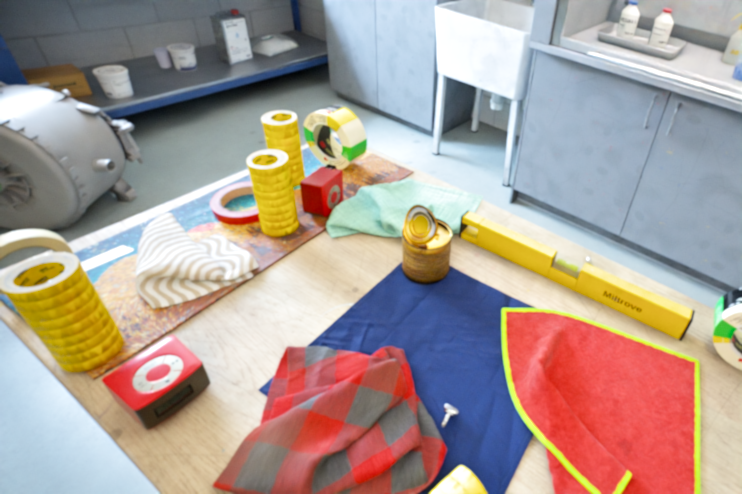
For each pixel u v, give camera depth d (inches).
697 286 80.20
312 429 19.01
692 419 22.33
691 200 72.54
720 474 20.44
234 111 111.46
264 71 113.34
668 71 64.19
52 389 52.24
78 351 19.87
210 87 102.84
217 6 121.86
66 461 46.67
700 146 68.01
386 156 39.25
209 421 19.53
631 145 73.84
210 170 90.19
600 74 71.30
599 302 28.17
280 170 26.82
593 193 81.81
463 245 31.00
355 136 34.48
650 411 22.40
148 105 93.53
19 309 18.06
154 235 26.68
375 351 23.27
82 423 49.67
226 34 108.84
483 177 100.80
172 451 18.44
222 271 26.03
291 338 23.35
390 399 20.20
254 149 98.49
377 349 23.38
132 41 108.83
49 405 50.82
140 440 18.64
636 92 69.54
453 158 105.94
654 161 72.96
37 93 67.41
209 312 24.01
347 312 25.05
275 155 27.97
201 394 20.43
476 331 25.18
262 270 26.74
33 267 18.91
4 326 57.89
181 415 19.60
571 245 32.47
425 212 26.05
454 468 19.16
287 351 22.19
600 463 19.77
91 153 69.05
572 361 24.20
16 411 50.00
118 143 74.10
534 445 20.43
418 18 96.79
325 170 31.56
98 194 72.89
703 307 29.00
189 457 18.33
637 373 24.13
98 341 20.32
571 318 26.69
